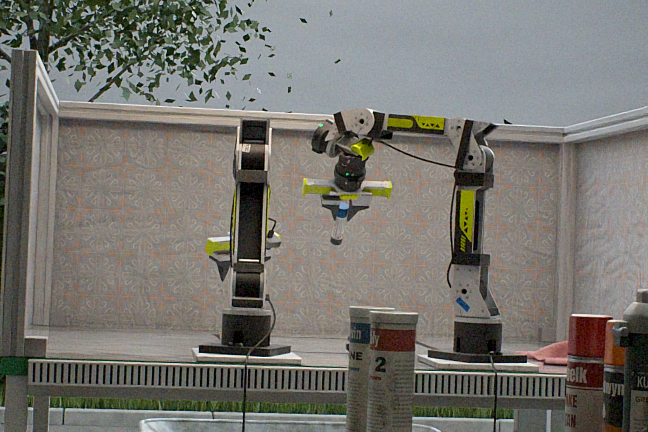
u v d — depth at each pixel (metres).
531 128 3.874
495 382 2.757
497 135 3.861
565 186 3.884
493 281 3.895
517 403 2.841
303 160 3.831
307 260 3.829
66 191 3.748
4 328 2.703
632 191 3.463
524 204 3.909
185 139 3.791
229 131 3.807
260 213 2.968
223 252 3.247
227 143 3.805
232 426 4.426
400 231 3.863
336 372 2.758
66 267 3.746
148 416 9.051
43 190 3.702
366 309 1.906
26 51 2.725
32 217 3.483
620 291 3.515
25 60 2.725
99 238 3.758
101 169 3.761
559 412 3.863
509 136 3.866
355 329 1.916
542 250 3.914
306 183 3.098
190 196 3.790
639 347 1.729
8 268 2.706
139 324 3.768
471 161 2.919
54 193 3.706
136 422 9.041
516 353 3.217
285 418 9.169
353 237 3.846
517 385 2.801
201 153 3.796
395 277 3.859
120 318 3.762
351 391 1.916
